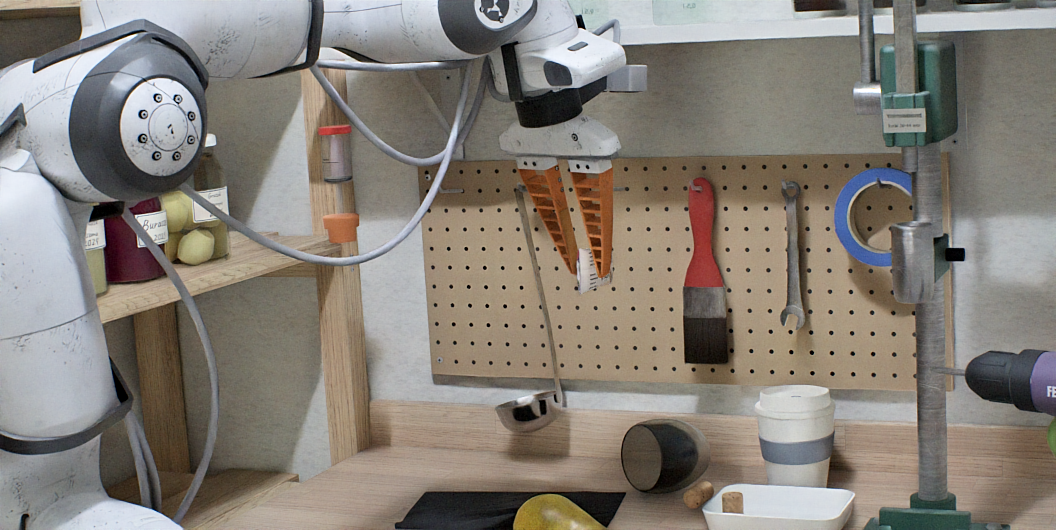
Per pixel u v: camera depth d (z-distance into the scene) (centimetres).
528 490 196.5
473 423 215.4
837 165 191.5
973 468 189.7
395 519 188.0
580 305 207.3
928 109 153.1
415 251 217.4
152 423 232.8
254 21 123.8
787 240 191.4
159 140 111.6
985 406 190.2
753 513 180.8
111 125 110.0
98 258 174.9
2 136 116.9
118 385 120.5
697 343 196.9
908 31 152.1
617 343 206.0
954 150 187.4
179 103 112.8
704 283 195.5
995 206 186.4
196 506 214.7
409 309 219.0
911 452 192.5
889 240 190.3
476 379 216.5
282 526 187.5
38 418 112.7
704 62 197.8
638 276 203.6
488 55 153.4
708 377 201.8
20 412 112.4
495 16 142.9
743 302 198.6
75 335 113.8
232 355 231.6
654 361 204.4
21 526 117.3
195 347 234.0
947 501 165.3
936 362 163.9
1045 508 176.2
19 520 118.2
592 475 201.3
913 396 193.5
